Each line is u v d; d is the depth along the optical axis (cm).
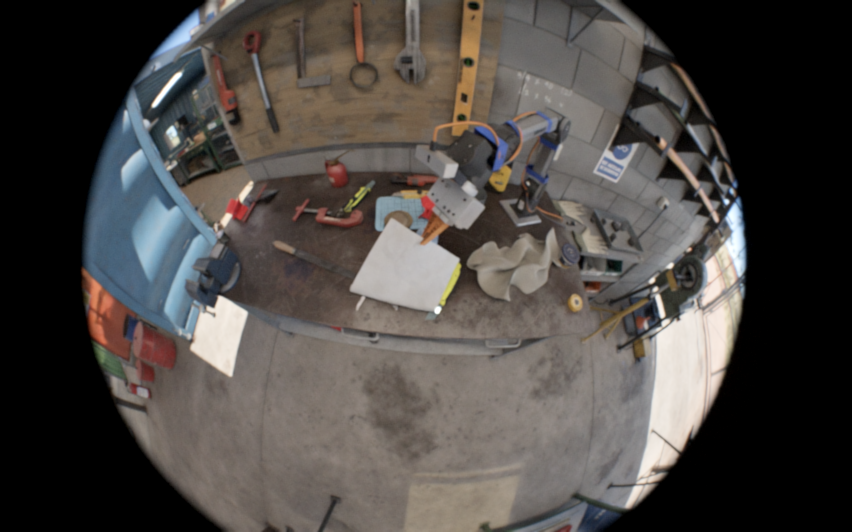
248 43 27.2
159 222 78.8
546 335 50.4
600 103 41.4
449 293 55.9
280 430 91.0
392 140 74.7
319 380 116.0
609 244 71.2
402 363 125.4
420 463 87.1
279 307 54.7
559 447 80.8
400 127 69.5
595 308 132.4
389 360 126.4
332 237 69.0
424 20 32.7
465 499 67.5
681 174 32.1
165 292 88.7
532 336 50.6
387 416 105.7
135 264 52.8
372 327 52.9
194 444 52.3
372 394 113.5
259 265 62.6
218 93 41.7
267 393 105.2
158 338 82.1
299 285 58.9
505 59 41.7
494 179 76.4
